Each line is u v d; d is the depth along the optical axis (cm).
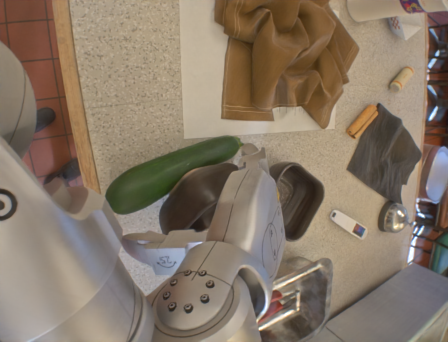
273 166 40.9
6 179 6.0
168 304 12.4
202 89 36.2
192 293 12.4
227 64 36.9
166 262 20.0
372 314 57.0
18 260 6.2
